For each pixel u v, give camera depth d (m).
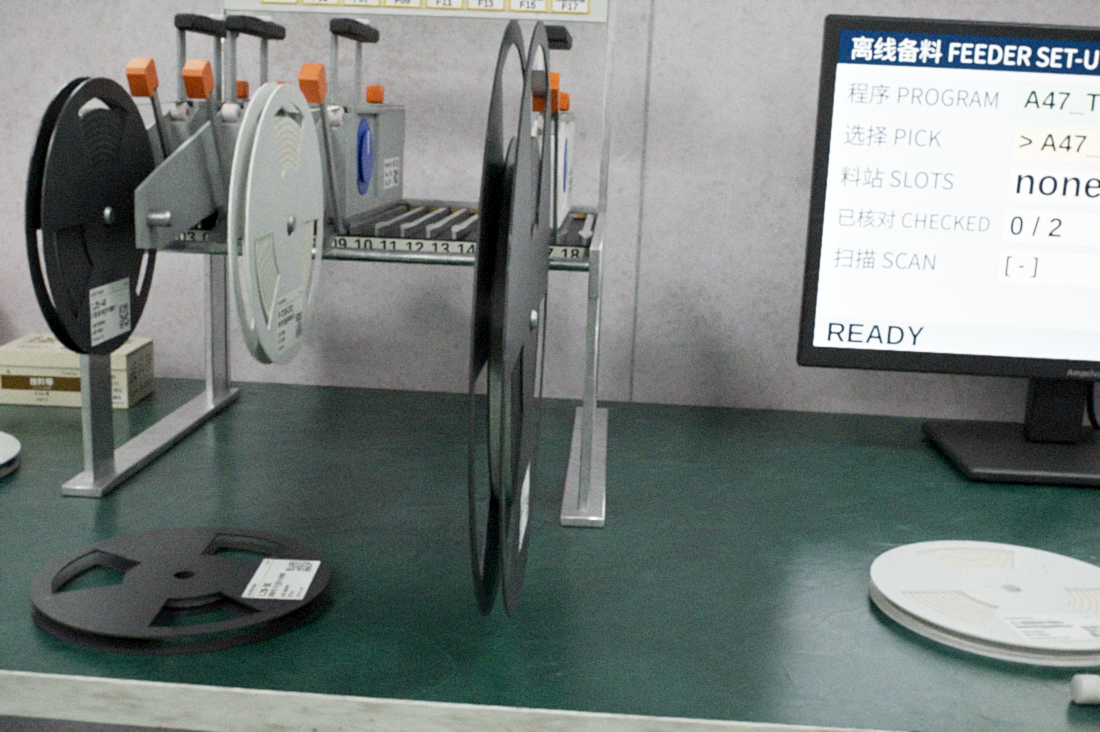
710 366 1.295
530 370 0.695
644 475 1.020
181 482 0.949
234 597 0.703
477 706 0.609
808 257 1.057
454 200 1.154
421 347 1.310
